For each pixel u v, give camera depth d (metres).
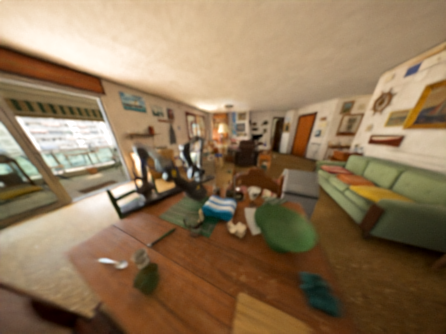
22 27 1.130
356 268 1.003
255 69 1.945
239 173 3.367
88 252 0.495
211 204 0.709
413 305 0.787
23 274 0.993
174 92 2.984
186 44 1.376
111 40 1.302
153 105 3.181
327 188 2.070
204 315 0.320
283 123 5.970
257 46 1.424
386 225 1.096
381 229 1.126
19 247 1.233
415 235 1.032
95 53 1.507
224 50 1.485
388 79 2.010
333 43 1.392
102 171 3.722
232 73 2.066
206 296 0.357
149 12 1.007
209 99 3.653
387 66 1.909
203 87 2.683
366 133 2.335
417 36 1.305
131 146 2.812
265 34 1.250
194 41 1.332
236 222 0.649
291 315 0.318
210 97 3.448
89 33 1.208
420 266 1.011
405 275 0.950
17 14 1.008
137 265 0.444
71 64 1.735
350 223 1.491
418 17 1.085
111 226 0.633
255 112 5.871
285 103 4.305
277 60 1.708
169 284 0.387
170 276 0.408
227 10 0.999
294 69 1.962
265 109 5.393
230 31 1.207
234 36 1.271
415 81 1.631
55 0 0.907
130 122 2.730
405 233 1.057
